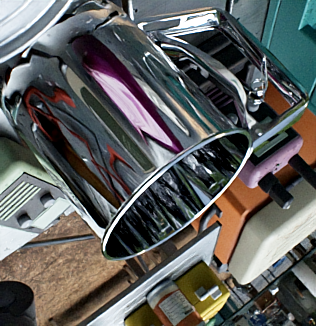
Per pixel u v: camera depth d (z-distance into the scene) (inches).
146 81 9.90
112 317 35.80
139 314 38.54
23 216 14.84
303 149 44.35
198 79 16.35
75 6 10.85
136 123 9.38
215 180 12.46
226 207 43.70
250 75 17.44
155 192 12.98
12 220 14.75
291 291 134.78
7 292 7.38
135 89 9.74
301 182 42.80
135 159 9.16
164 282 37.11
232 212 43.12
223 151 12.09
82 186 9.81
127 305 36.01
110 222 9.29
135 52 10.38
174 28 13.30
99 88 9.79
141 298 37.28
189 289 39.63
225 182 12.29
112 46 10.31
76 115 9.80
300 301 133.50
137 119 9.42
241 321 137.65
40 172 14.05
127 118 9.45
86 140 9.64
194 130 9.36
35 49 10.45
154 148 9.13
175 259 35.15
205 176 12.62
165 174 13.10
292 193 42.33
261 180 16.08
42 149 10.58
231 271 53.50
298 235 49.69
